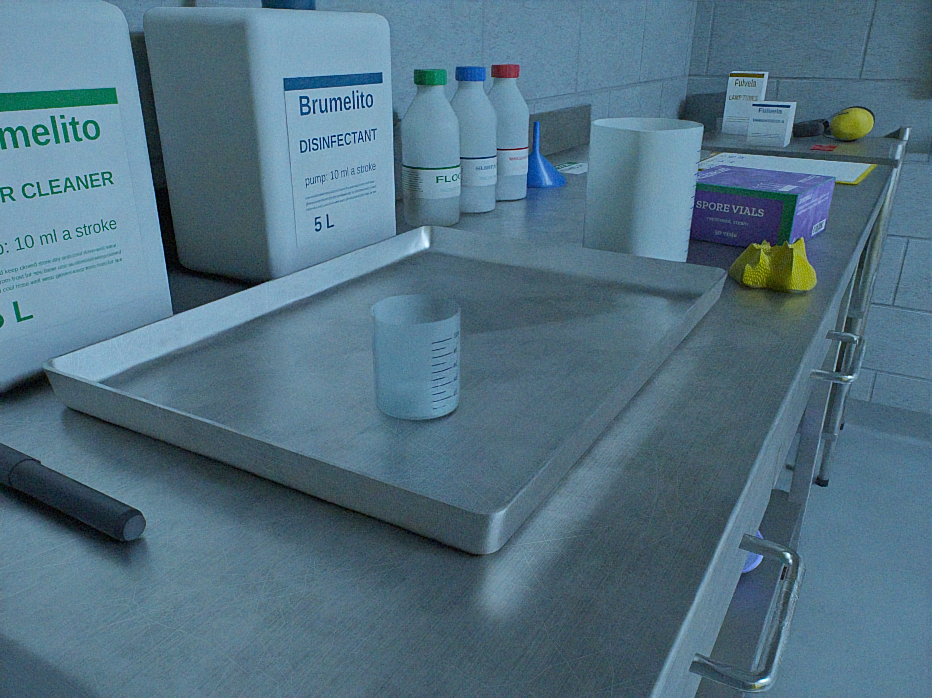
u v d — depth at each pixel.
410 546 0.358
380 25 0.743
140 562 0.347
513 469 0.416
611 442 0.451
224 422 0.463
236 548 0.356
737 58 2.199
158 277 0.576
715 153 1.506
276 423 0.462
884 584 1.712
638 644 0.303
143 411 0.434
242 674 0.287
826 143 1.975
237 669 0.290
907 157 2.075
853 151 1.844
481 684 0.284
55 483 0.378
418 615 0.316
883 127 2.080
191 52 0.653
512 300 0.678
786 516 1.597
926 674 1.478
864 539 1.861
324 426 0.459
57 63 0.481
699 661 0.426
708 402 0.501
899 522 1.928
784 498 1.659
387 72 0.765
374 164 0.775
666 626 0.312
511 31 1.309
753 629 1.295
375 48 0.742
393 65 1.047
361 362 0.548
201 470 0.418
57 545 0.358
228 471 0.417
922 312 2.180
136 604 0.322
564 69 1.524
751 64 2.186
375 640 0.303
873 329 2.256
